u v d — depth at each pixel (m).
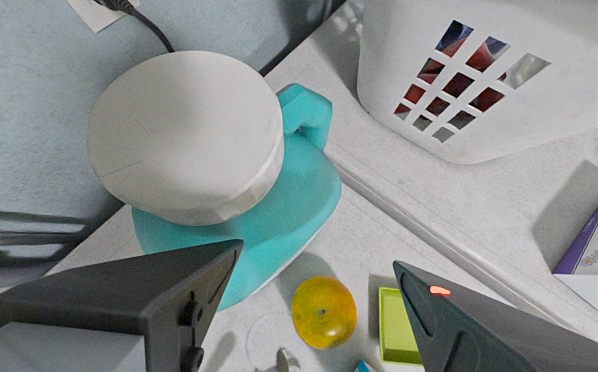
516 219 0.360
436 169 0.381
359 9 0.490
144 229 0.120
